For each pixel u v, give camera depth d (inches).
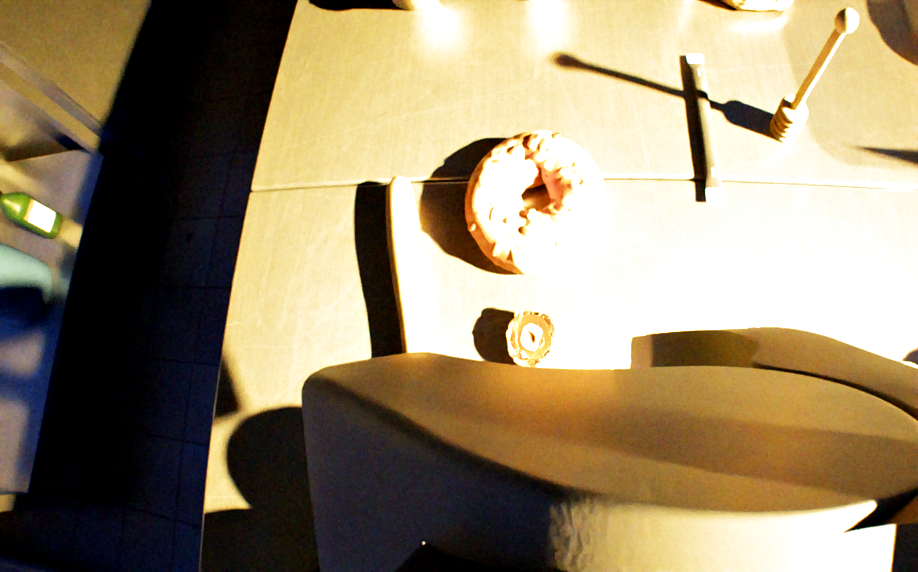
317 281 14.18
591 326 12.52
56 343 49.64
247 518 12.66
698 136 13.37
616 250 12.92
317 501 3.26
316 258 14.38
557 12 15.33
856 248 11.71
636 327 12.29
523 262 12.36
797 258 11.97
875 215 11.82
